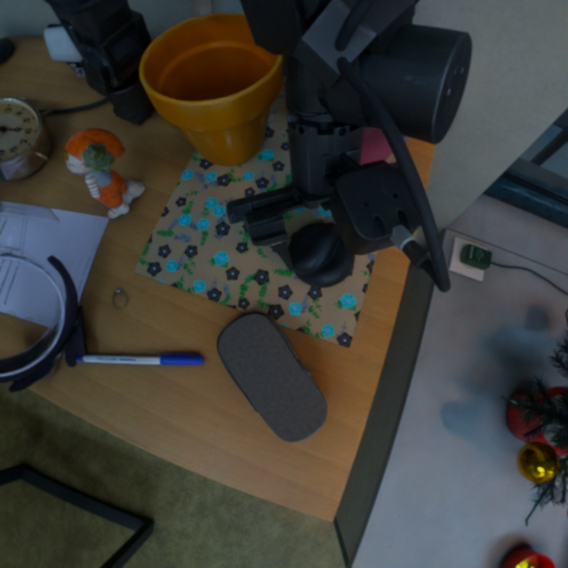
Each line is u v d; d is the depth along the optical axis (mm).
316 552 895
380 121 123
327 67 146
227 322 330
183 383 314
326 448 298
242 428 303
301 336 327
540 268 673
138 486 945
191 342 325
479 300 653
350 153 214
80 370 316
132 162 384
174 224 359
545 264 675
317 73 153
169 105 254
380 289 340
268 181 374
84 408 305
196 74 332
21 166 351
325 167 216
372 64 146
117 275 344
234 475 291
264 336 294
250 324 303
